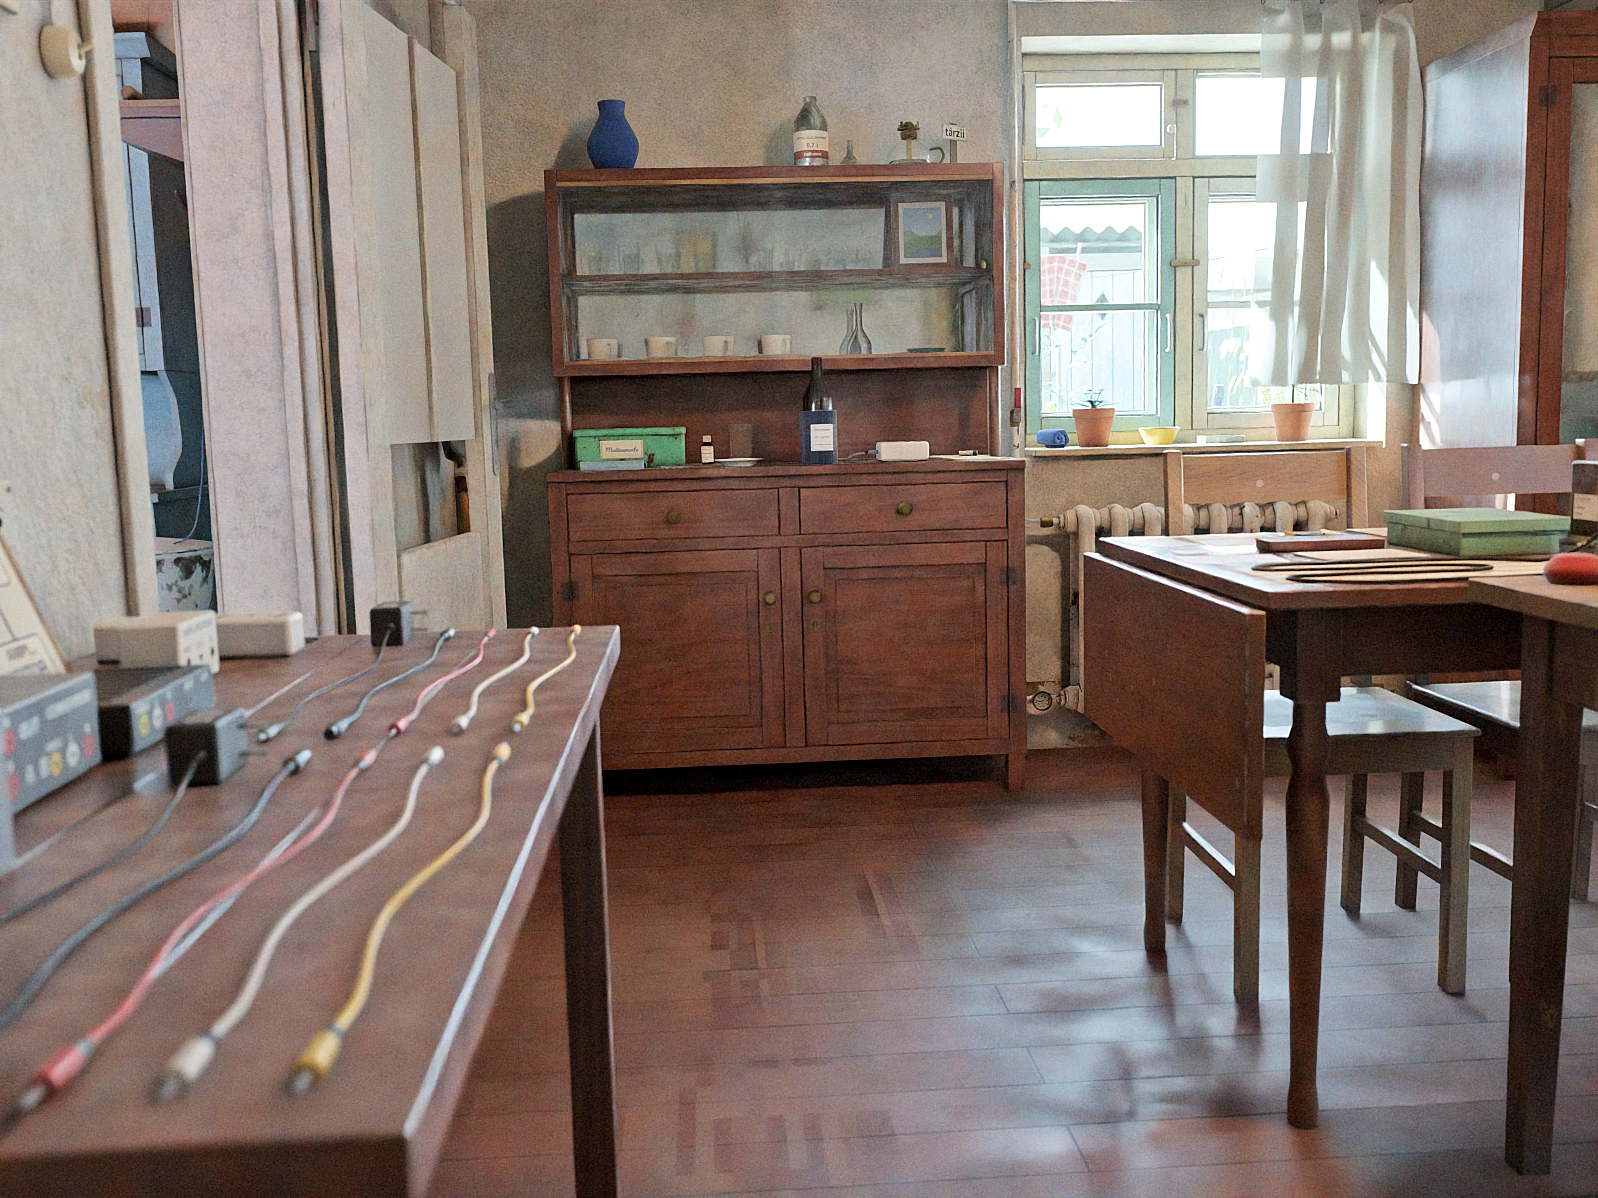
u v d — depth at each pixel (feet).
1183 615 6.795
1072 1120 6.602
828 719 12.161
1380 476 13.705
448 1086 1.832
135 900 2.410
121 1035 1.879
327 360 8.678
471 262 10.916
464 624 10.578
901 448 12.009
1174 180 13.901
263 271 8.512
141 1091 1.718
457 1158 6.409
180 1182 1.589
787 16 12.863
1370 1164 6.154
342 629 8.874
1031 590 13.623
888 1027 7.652
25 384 4.886
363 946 2.177
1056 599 13.650
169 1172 1.587
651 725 12.071
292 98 8.407
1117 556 8.188
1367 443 13.521
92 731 3.325
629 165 12.384
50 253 5.108
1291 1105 6.485
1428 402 13.269
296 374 8.555
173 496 11.794
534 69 12.779
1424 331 13.298
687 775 13.148
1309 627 6.151
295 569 8.729
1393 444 13.676
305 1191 1.599
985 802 11.979
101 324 5.517
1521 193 11.657
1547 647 5.718
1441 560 6.826
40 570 4.948
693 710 12.062
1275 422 13.839
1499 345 12.055
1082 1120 6.600
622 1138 6.547
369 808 2.961
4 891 2.485
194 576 9.272
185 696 3.787
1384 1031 7.443
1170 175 13.892
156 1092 1.714
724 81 12.897
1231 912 9.240
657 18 12.793
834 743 12.160
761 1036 7.583
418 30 12.134
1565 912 5.877
